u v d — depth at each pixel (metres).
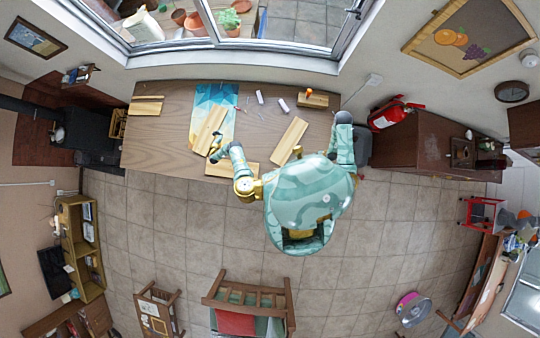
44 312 0.720
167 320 1.502
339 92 1.220
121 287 1.929
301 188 0.316
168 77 1.192
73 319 1.193
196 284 1.938
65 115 1.195
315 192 0.311
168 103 1.215
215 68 1.067
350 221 1.958
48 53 0.505
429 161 1.118
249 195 0.651
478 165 1.068
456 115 1.037
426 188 1.963
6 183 0.630
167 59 0.959
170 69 1.068
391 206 1.959
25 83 0.708
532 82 0.283
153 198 1.958
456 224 1.953
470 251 1.942
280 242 0.617
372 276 1.942
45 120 1.177
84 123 1.402
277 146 1.191
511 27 0.176
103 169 1.959
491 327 0.922
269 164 1.207
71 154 1.712
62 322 0.862
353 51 0.741
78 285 1.372
